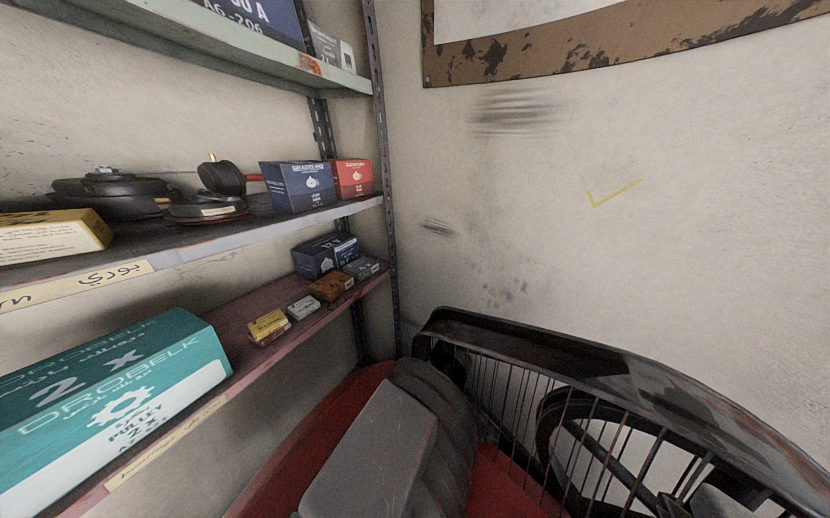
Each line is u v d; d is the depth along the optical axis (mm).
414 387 309
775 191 362
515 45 433
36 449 326
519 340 332
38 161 431
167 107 502
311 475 379
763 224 376
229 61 545
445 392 309
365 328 1169
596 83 401
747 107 347
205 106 539
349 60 537
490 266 643
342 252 764
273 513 359
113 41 459
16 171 423
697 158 378
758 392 457
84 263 302
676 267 437
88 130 451
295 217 462
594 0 371
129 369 352
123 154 476
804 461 246
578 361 289
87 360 367
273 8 393
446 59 503
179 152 521
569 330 588
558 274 550
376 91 573
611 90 395
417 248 771
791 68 328
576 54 397
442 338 360
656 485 621
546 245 539
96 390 339
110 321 512
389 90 611
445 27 484
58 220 311
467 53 478
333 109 740
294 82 657
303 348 888
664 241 430
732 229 390
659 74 367
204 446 709
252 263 668
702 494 172
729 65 342
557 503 410
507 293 645
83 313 490
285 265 749
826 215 355
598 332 552
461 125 543
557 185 482
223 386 436
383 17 552
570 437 709
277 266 728
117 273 306
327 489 211
